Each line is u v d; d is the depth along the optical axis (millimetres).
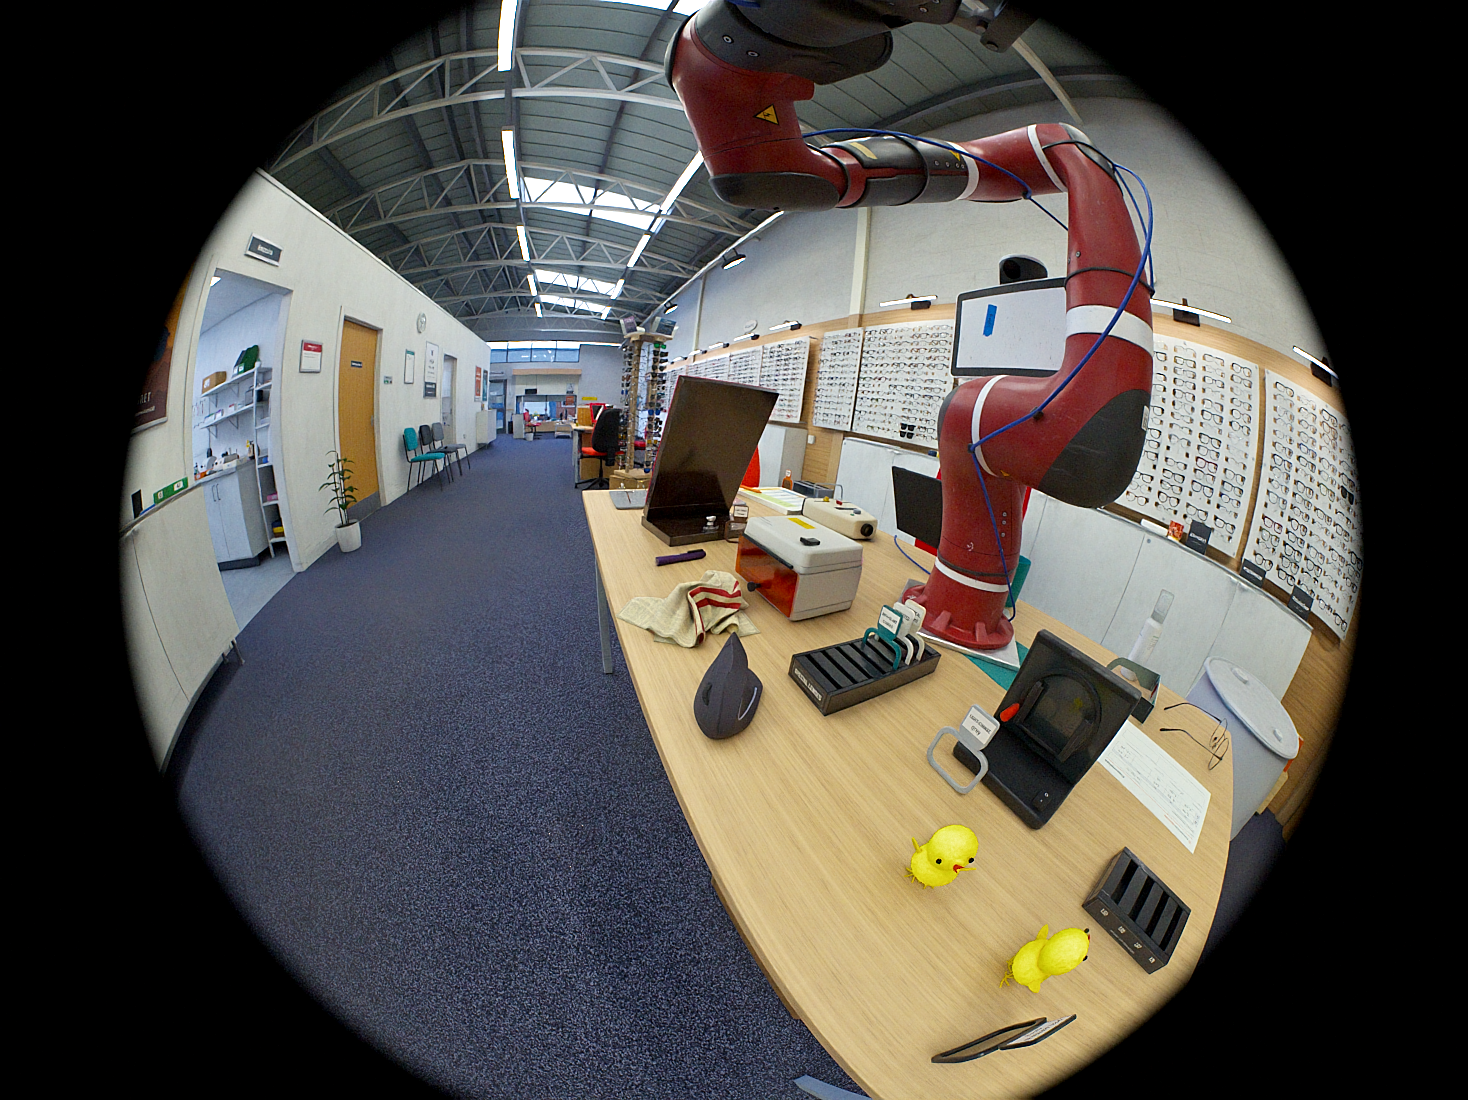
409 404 3435
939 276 2154
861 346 3054
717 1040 282
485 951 354
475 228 3918
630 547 733
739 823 237
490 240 4692
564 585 2008
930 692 398
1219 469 709
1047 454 285
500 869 577
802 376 3730
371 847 440
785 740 324
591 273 7225
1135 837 148
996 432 319
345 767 608
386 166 1242
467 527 2677
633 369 2809
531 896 539
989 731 239
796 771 289
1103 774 239
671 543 755
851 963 129
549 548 2475
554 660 1401
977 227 1698
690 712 346
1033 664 288
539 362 11521
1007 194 245
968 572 485
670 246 5546
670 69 101
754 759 299
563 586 1995
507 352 10863
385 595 1539
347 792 539
